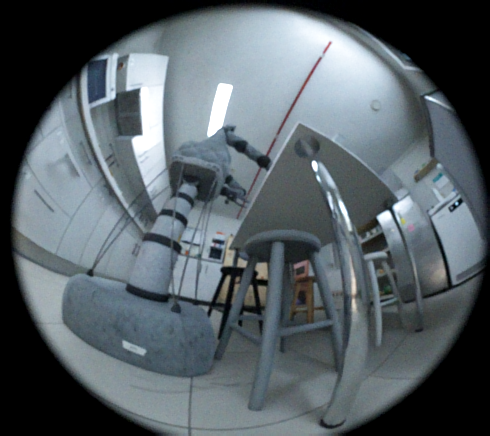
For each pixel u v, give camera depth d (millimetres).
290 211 693
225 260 2511
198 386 128
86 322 102
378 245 1715
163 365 147
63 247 300
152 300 330
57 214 241
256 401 86
